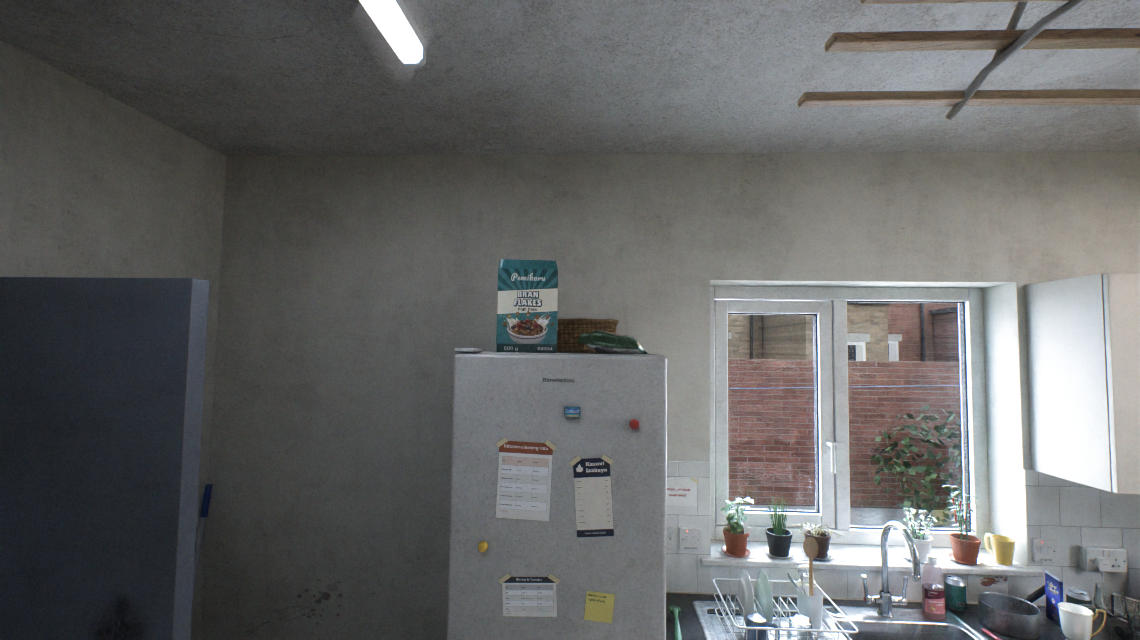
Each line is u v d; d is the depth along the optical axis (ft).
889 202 6.740
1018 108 5.521
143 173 5.950
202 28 4.321
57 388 3.246
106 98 5.492
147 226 6.012
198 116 6.005
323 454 6.941
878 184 6.762
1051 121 5.815
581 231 6.934
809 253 6.756
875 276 6.694
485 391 4.662
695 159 6.910
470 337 6.929
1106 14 3.972
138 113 5.875
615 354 4.835
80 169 5.227
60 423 3.232
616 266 6.881
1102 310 5.550
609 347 4.899
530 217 6.983
